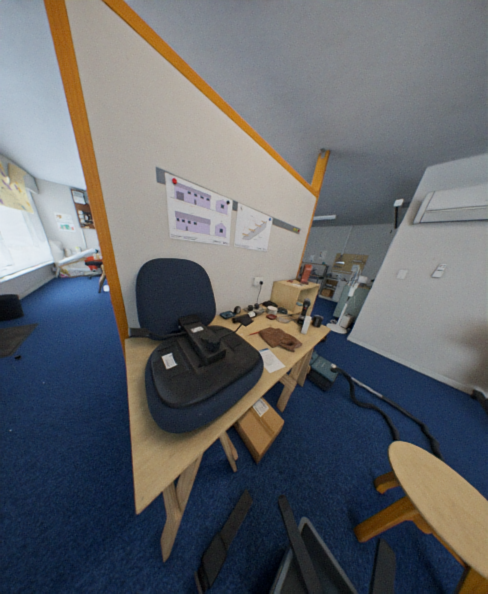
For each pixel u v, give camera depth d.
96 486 0.694
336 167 1.696
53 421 0.910
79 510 0.629
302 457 0.880
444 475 0.560
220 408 0.380
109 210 0.573
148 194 0.636
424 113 1.011
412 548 0.632
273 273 1.514
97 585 0.499
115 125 0.514
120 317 0.717
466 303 1.454
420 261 1.642
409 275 1.720
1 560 0.519
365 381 1.516
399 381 1.571
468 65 0.758
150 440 0.372
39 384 1.115
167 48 0.532
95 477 0.719
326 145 1.392
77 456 0.780
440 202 1.380
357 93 0.940
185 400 0.364
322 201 2.714
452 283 1.501
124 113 0.518
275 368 0.657
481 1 0.580
